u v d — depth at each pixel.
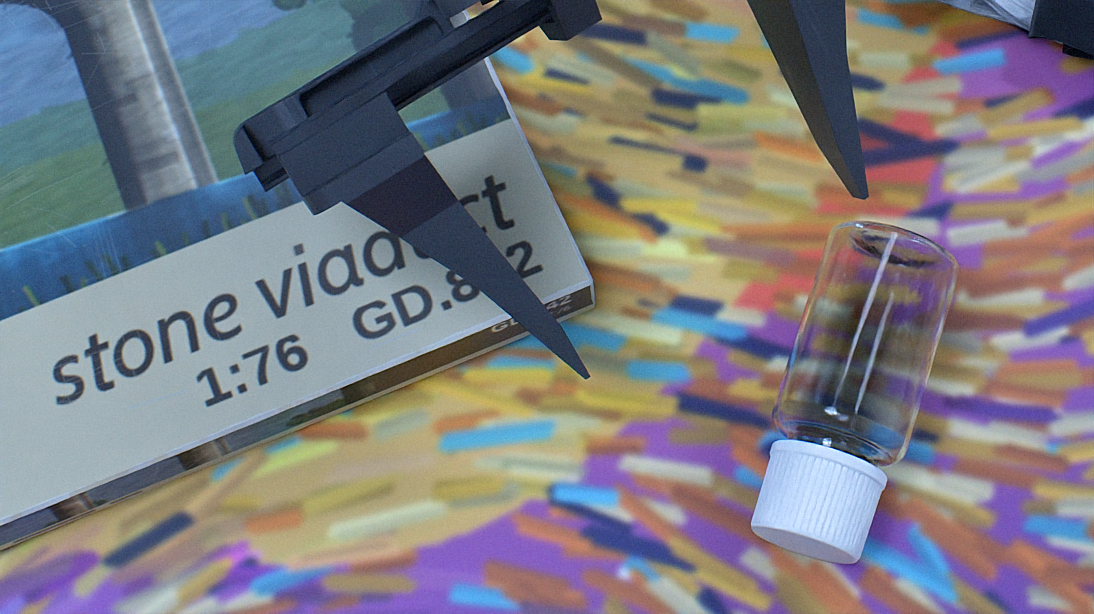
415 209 0.498
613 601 0.542
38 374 0.544
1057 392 0.578
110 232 0.566
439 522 0.549
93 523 0.542
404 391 0.567
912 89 0.623
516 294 0.514
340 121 0.489
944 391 0.577
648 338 0.580
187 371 0.547
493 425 0.564
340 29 0.602
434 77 0.516
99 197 0.571
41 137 0.579
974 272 0.595
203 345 0.551
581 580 0.544
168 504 0.546
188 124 0.584
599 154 0.607
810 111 0.551
